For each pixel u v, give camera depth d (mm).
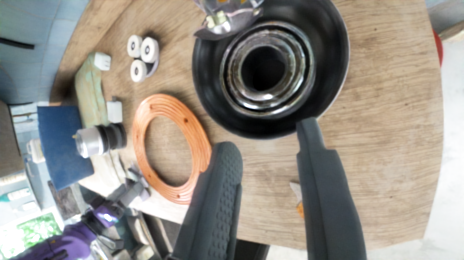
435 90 120
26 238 1411
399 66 140
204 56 231
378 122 162
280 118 207
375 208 174
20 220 940
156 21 296
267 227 257
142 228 1996
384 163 164
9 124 457
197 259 53
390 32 138
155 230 2254
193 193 80
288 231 240
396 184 158
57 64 470
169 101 287
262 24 159
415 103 137
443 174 589
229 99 181
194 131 270
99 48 436
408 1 114
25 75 377
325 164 55
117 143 411
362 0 144
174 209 377
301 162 62
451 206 572
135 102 374
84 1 274
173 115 287
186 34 266
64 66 478
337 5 159
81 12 304
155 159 373
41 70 435
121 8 335
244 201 270
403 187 154
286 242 245
